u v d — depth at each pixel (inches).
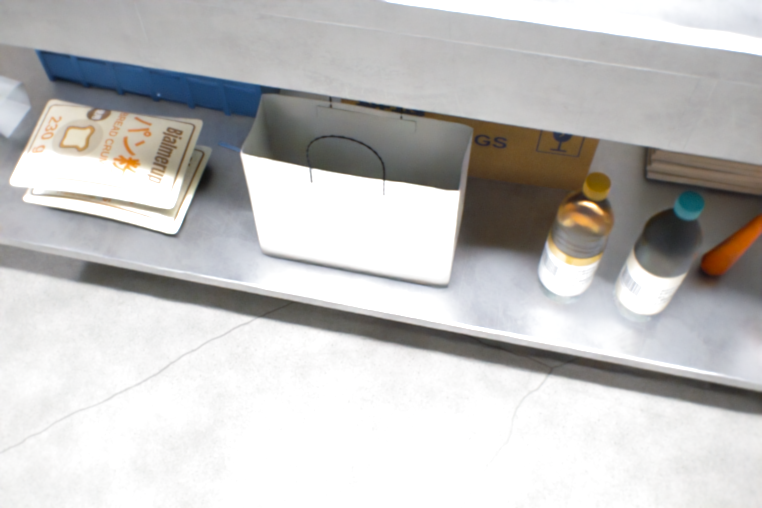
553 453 55.23
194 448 56.09
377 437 56.10
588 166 53.33
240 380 58.39
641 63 29.09
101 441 56.51
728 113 31.81
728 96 31.10
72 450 56.26
